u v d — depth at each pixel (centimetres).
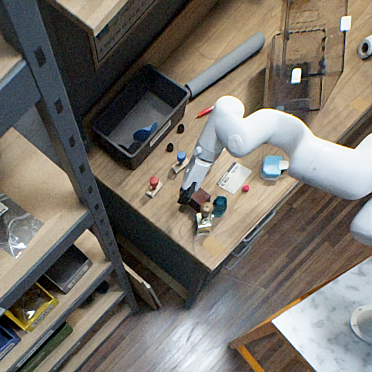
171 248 142.0
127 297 167.7
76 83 116.0
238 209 121.8
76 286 117.7
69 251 120.8
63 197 83.0
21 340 116.1
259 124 84.1
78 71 113.5
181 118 132.6
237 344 178.1
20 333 116.8
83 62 112.8
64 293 117.8
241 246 165.6
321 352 114.8
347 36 130.4
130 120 136.2
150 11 120.4
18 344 116.0
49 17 90.4
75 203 82.2
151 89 136.1
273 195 121.1
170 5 126.3
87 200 77.4
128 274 141.7
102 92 127.7
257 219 120.0
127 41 121.4
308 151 77.1
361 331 113.4
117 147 123.3
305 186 213.1
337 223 205.2
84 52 110.7
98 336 196.0
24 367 138.5
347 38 130.2
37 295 118.7
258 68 133.1
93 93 124.6
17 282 80.0
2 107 46.6
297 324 117.7
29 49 44.4
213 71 129.8
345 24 103.1
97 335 196.2
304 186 213.1
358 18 131.3
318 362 114.2
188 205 125.0
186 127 132.3
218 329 200.8
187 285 168.1
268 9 137.9
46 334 116.9
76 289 117.5
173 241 124.1
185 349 200.8
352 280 118.6
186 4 132.3
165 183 128.3
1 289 79.8
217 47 137.8
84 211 81.3
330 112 124.9
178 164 127.3
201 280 144.5
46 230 81.6
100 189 152.5
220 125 86.6
